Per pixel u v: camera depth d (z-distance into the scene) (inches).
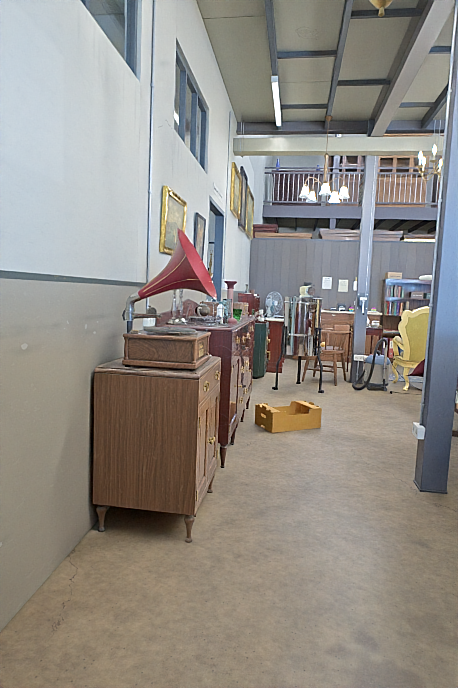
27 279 61.57
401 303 325.47
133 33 97.29
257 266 348.99
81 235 76.31
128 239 97.54
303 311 213.26
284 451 133.77
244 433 149.49
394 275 325.07
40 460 67.39
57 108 66.69
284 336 220.33
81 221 76.03
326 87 199.60
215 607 66.19
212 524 89.93
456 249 103.08
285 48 169.39
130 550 79.80
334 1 141.24
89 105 76.51
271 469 119.55
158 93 111.86
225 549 81.32
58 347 70.77
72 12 69.33
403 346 233.63
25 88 58.81
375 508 99.62
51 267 67.53
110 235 88.09
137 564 75.81
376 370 226.08
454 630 63.43
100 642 58.75
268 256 347.02
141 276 107.05
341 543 84.85
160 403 80.64
